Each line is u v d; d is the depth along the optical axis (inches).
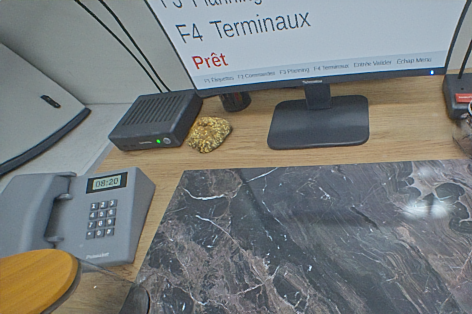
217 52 19.84
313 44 18.86
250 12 17.41
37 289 11.98
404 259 16.27
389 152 21.56
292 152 23.28
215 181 22.50
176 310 16.58
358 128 23.03
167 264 18.58
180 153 25.48
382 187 19.58
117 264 18.96
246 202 20.71
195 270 17.99
